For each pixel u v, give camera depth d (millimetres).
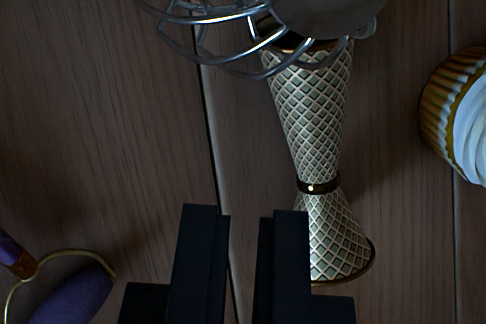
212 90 430
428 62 487
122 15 396
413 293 542
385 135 490
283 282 135
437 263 543
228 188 454
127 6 396
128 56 404
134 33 402
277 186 468
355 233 452
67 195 413
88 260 430
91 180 417
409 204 516
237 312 485
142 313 141
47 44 385
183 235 144
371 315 532
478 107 460
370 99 477
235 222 463
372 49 466
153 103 418
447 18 483
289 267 138
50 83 392
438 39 484
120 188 425
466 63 478
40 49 384
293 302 132
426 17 476
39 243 415
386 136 490
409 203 515
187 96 425
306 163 433
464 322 573
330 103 415
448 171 521
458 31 489
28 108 391
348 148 481
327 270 447
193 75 423
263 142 454
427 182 516
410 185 511
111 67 402
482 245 556
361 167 490
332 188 441
